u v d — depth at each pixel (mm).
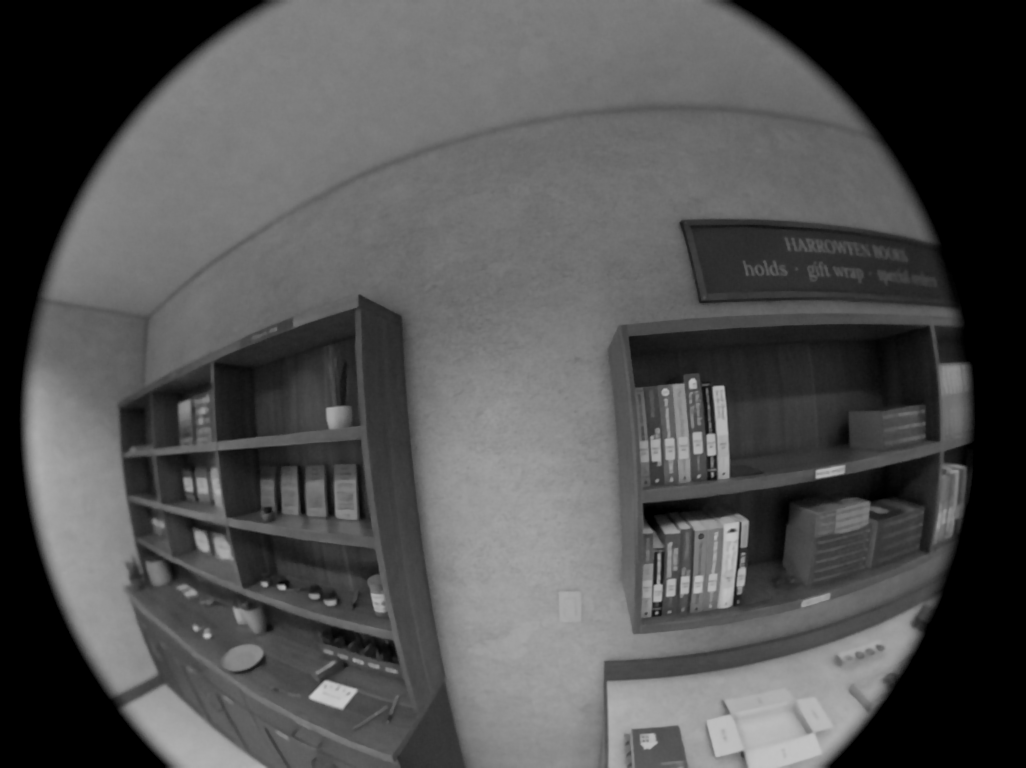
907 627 473
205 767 765
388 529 839
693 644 804
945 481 394
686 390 623
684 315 813
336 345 1069
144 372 1645
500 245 942
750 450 762
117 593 1183
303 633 1170
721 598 600
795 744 366
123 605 1198
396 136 908
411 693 793
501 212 939
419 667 858
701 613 602
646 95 740
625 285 853
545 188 902
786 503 729
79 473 1093
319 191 1108
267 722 799
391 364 937
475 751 1001
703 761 459
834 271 661
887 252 579
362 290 1071
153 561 1445
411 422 1024
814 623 686
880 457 461
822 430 696
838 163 607
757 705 543
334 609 936
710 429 611
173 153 601
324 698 809
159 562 1404
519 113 862
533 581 933
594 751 877
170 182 715
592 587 888
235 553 1008
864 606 624
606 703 757
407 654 813
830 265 664
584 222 876
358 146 916
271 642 1093
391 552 836
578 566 899
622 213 845
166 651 1086
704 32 438
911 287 553
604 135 844
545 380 917
